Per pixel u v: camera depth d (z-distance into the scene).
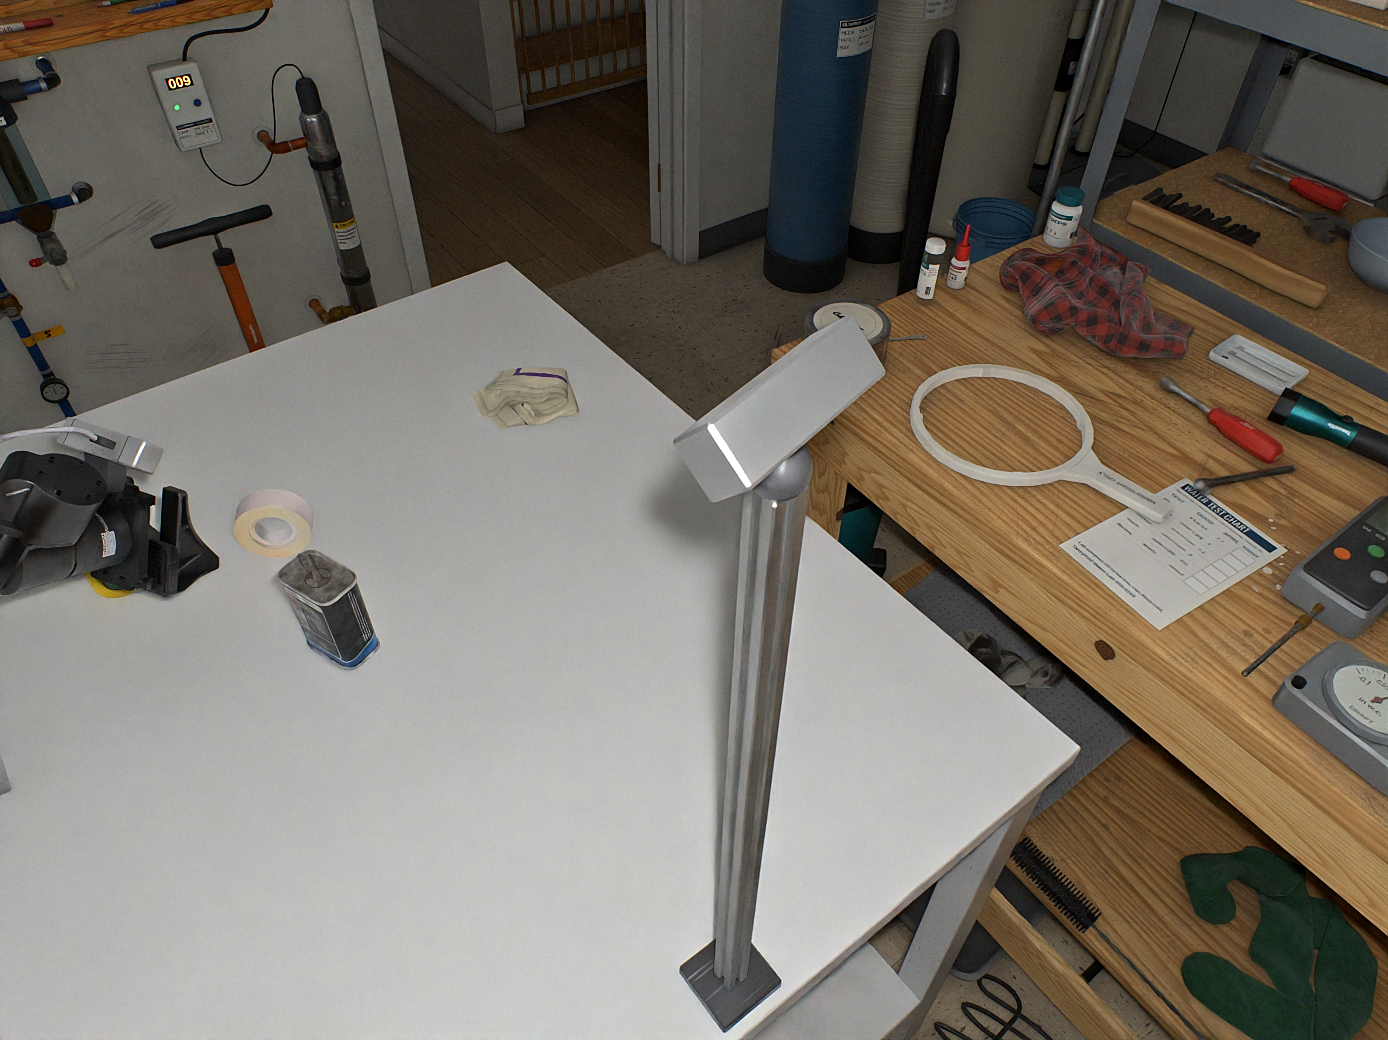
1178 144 3.689
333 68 2.202
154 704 0.972
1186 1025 1.336
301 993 0.783
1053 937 1.678
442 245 3.257
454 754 0.939
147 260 2.207
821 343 0.374
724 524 1.161
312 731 0.954
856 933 0.824
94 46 1.912
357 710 0.972
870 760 0.941
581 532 1.148
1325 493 1.158
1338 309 1.402
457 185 3.555
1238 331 1.393
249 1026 0.765
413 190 3.524
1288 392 1.227
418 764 0.930
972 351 1.348
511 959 0.805
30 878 0.845
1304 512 1.135
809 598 1.083
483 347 1.403
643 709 0.978
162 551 0.890
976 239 2.915
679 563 1.116
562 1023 0.771
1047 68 2.958
